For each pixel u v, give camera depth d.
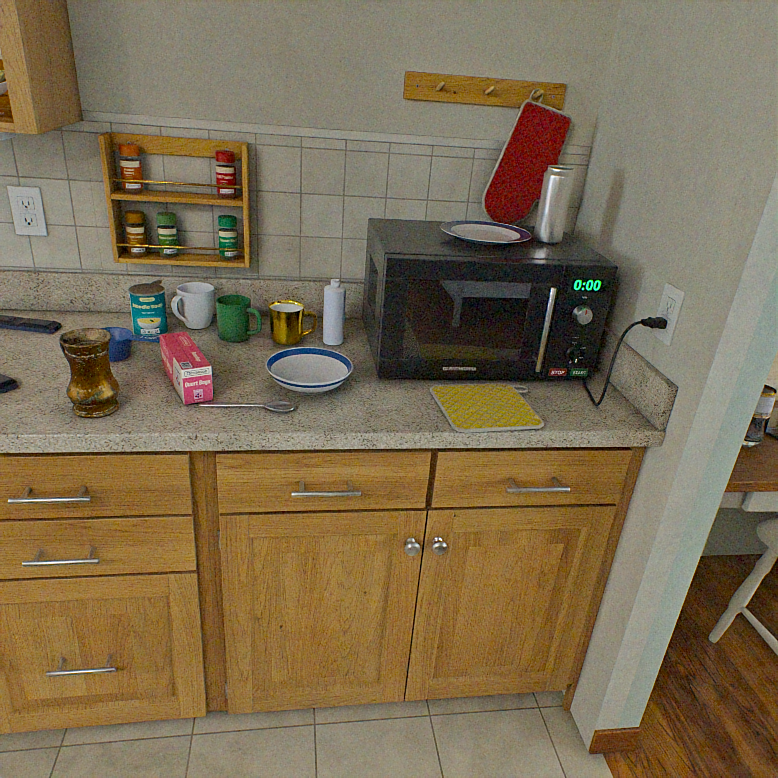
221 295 1.702
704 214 1.224
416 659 1.583
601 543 1.493
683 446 1.282
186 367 1.249
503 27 1.529
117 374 1.374
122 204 1.580
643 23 1.442
